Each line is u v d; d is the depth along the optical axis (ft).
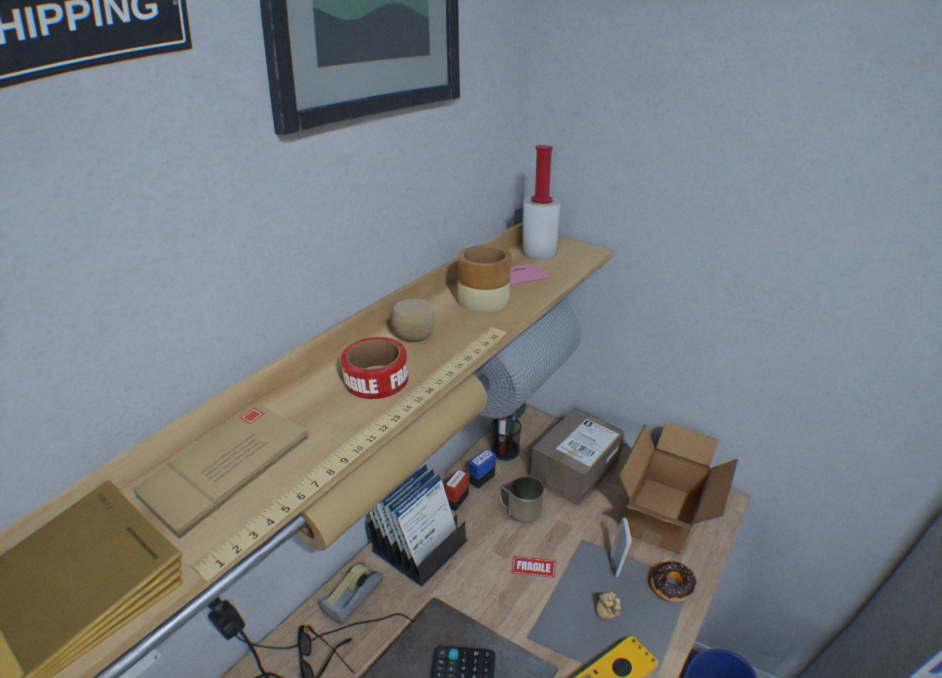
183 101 1.925
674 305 4.096
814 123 2.867
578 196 4.162
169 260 2.131
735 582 4.965
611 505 4.388
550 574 3.832
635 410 4.797
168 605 1.586
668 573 3.660
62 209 1.671
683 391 4.396
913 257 2.823
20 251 1.583
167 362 2.275
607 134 3.767
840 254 3.130
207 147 2.097
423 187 3.381
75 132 1.612
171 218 2.074
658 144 3.575
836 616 4.345
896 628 3.179
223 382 2.583
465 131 3.532
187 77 1.897
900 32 2.298
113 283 1.943
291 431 2.302
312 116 2.403
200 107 1.998
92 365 1.962
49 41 1.400
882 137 2.642
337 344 2.919
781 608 4.734
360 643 3.354
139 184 1.901
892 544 3.697
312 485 2.069
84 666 1.348
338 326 2.889
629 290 4.283
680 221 3.751
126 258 1.959
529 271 3.741
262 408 2.435
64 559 1.579
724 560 3.831
